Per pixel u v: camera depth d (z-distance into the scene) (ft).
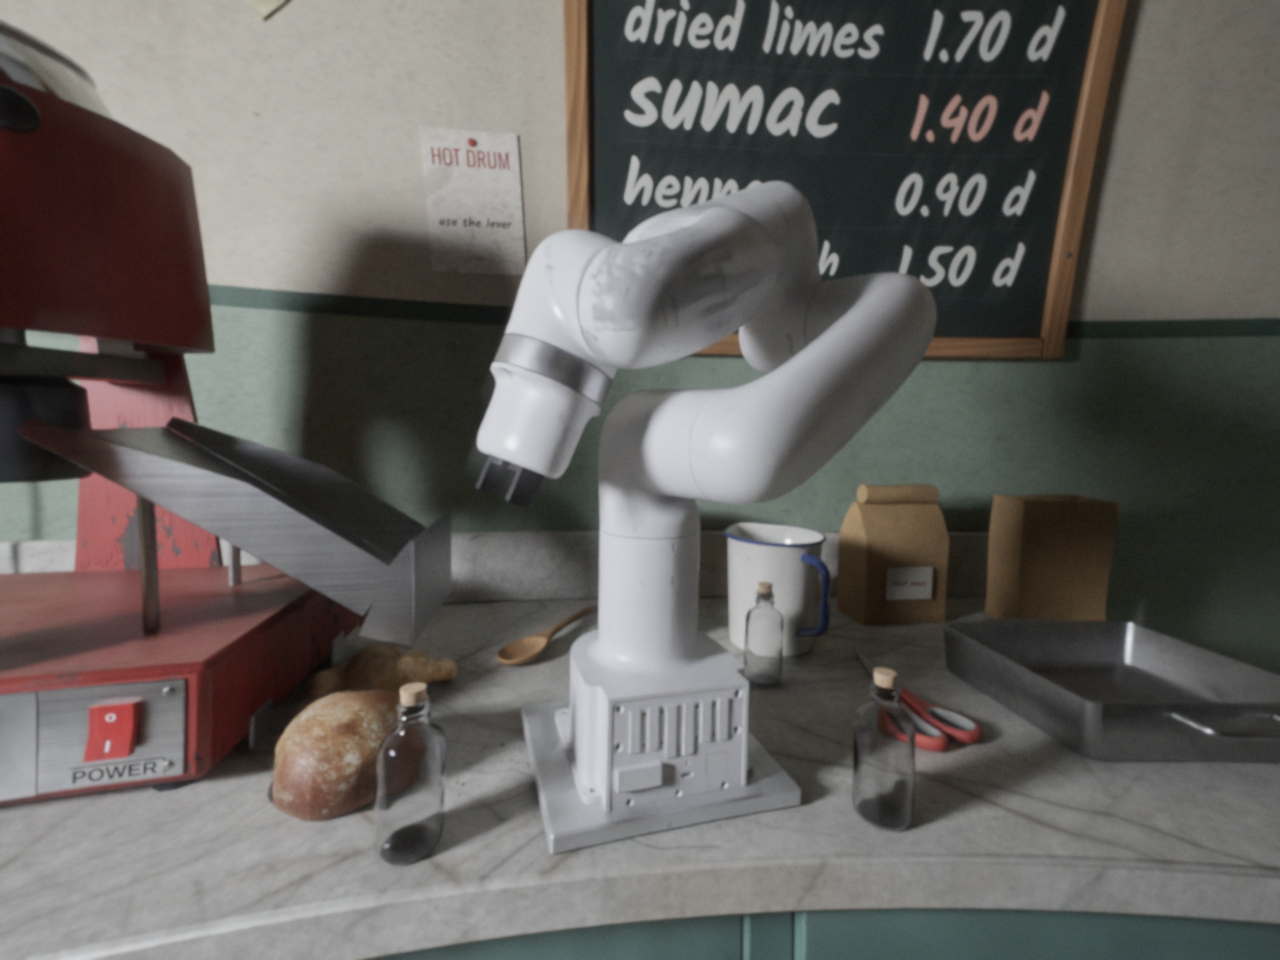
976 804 1.639
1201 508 3.507
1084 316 3.310
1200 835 1.619
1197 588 3.558
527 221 2.931
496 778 1.666
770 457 1.322
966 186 3.115
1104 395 3.374
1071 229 3.169
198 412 2.870
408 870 1.372
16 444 1.849
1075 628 2.510
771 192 1.768
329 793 1.502
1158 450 3.443
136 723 1.582
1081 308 3.303
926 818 1.571
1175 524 3.503
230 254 2.814
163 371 2.341
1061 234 3.170
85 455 1.729
